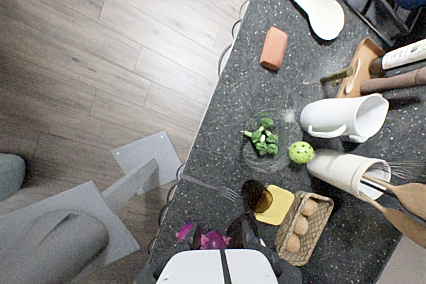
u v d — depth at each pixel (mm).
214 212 424
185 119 1208
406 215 240
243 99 379
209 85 1204
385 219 367
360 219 412
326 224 490
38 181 1035
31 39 886
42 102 957
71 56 949
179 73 1130
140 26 1010
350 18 413
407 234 237
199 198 403
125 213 1233
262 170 440
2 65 877
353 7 403
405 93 420
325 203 471
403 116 406
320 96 439
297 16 373
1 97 903
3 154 904
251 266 106
